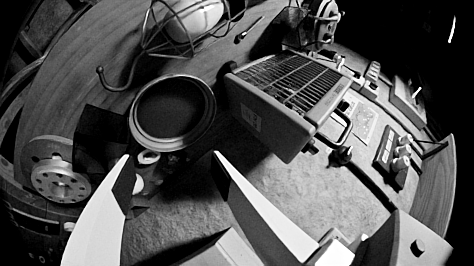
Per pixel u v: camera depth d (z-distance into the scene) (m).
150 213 0.348
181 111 0.246
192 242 0.286
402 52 0.575
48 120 0.060
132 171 0.060
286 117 0.158
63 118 0.083
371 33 0.825
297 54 0.270
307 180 0.323
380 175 0.258
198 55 0.194
